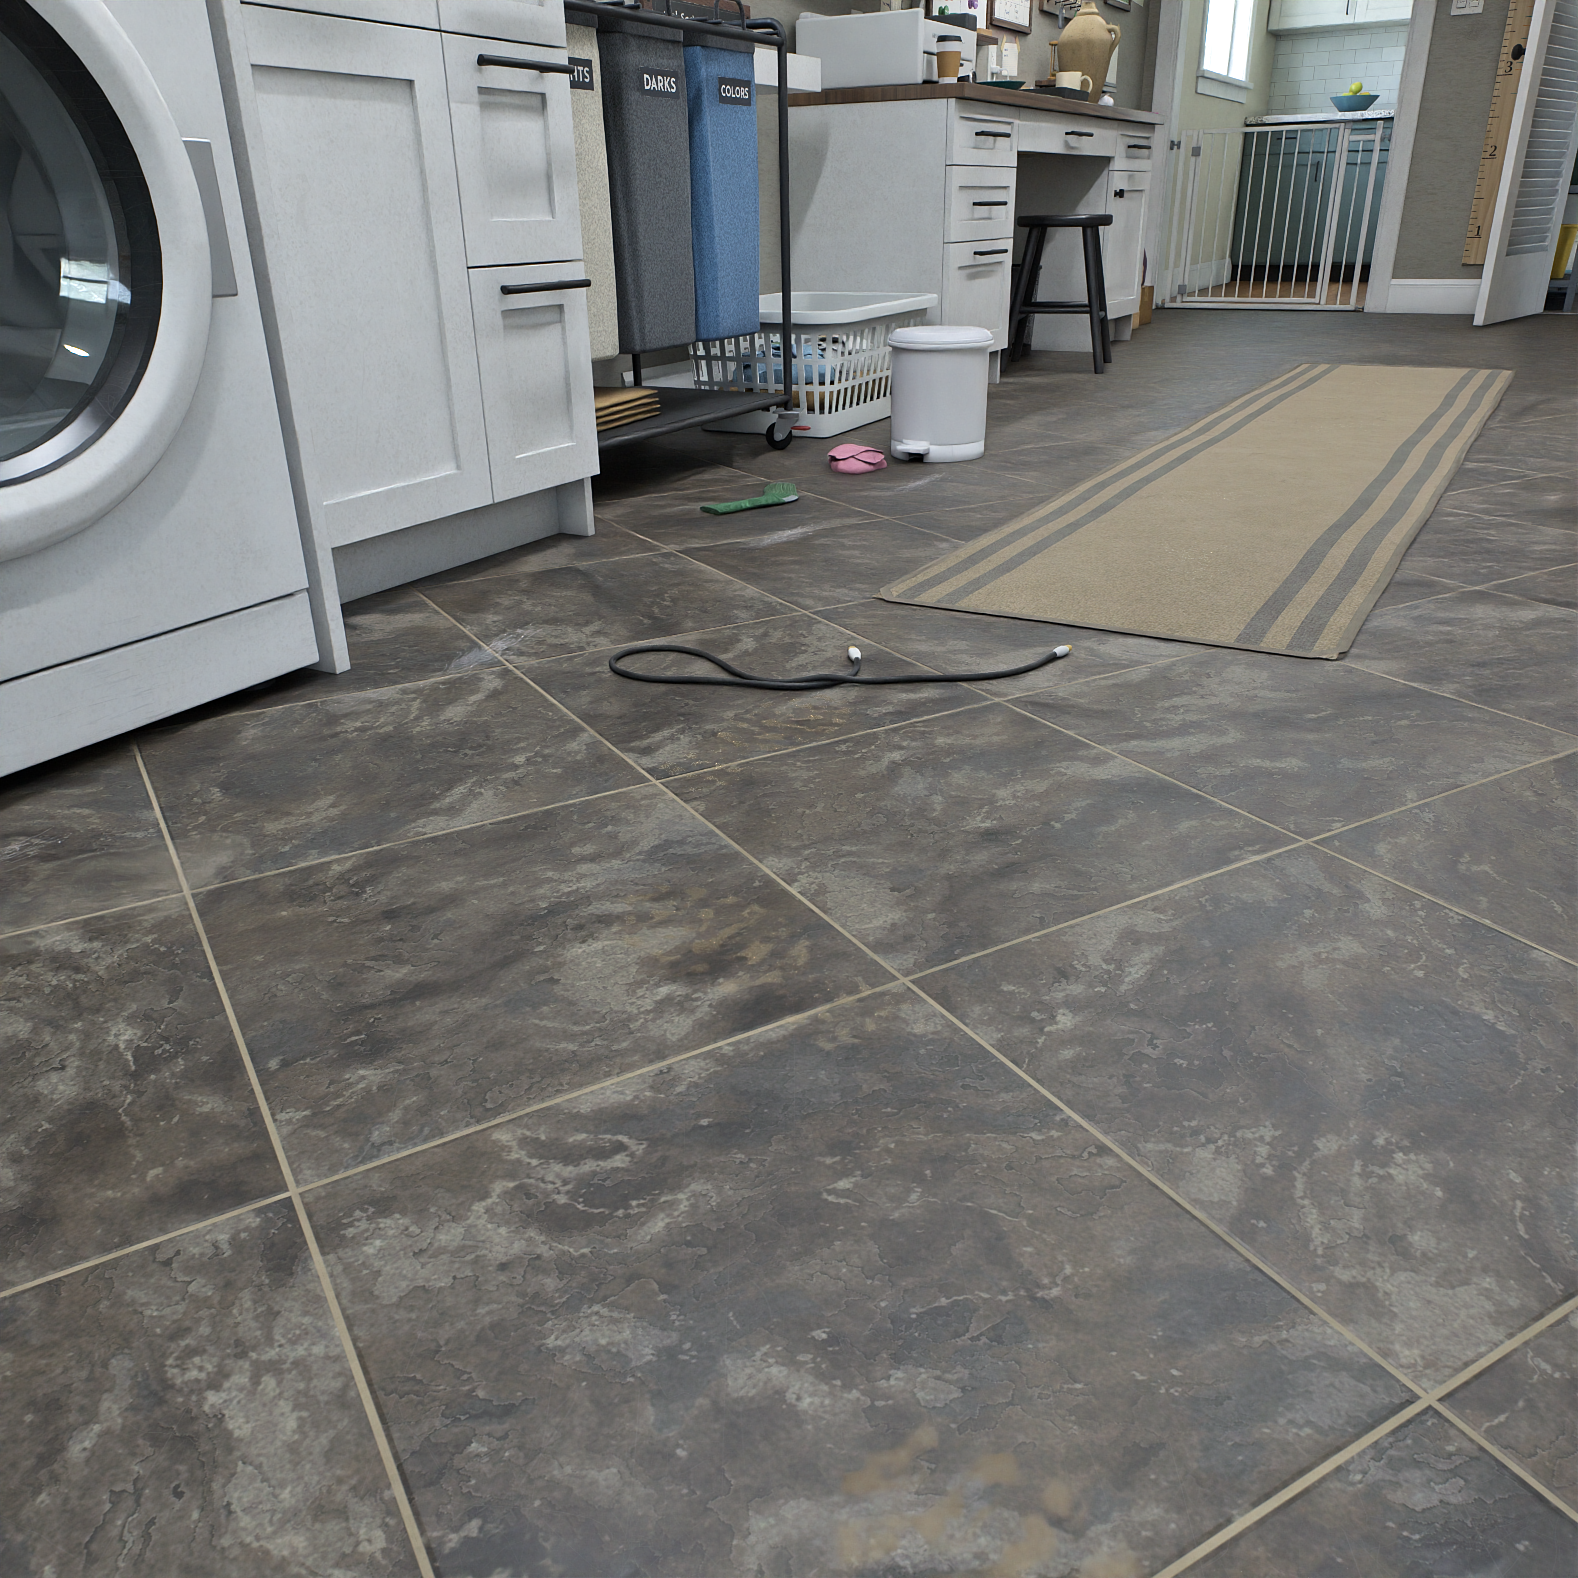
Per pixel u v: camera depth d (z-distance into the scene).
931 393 2.705
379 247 1.685
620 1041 0.861
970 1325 0.640
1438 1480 0.561
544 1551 0.537
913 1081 0.817
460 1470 0.572
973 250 3.546
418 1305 0.657
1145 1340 0.631
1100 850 1.104
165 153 1.200
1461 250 5.749
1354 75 8.089
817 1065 0.834
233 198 1.324
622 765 1.287
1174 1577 0.523
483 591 1.881
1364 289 7.401
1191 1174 0.737
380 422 1.738
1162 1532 0.541
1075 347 4.712
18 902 1.050
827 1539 0.540
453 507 1.873
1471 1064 0.826
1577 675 1.483
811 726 1.376
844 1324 0.642
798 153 3.517
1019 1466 0.569
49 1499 0.564
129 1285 0.674
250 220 1.361
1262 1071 0.822
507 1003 0.905
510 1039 0.865
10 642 1.209
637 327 2.443
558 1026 0.878
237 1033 0.877
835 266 3.580
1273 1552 0.533
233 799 1.227
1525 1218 0.703
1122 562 1.961
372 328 1.699
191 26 1.255
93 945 0.986
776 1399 0.602
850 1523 0.546
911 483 2.559
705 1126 0.781
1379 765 1.259
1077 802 1.192
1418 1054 0.836
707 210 2.559
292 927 1.006
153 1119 0.796
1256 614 1.704
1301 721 1.368
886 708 1.422
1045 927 0.988
